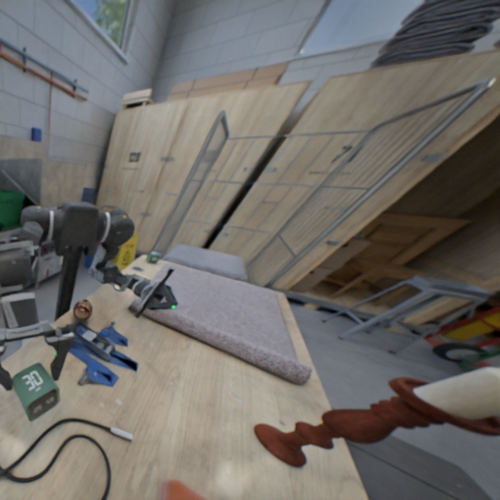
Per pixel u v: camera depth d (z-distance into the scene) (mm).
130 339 586
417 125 1486
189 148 2398
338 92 1631
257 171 2944
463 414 204
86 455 339
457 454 1091
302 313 2229
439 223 2004
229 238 2525
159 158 2643
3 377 264
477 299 1394
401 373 1557
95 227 560
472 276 1712
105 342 537
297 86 1742
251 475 325
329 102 1676
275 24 2340
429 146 1490
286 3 2241
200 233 2710
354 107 1615
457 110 548
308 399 444
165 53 3035
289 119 2564
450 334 1946
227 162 2236
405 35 1512
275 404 431
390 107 1522
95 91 2445
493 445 1138
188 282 886
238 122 2055
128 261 2931
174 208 1107
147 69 3005
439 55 1467
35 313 258
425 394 221
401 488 925
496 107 1305
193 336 593
